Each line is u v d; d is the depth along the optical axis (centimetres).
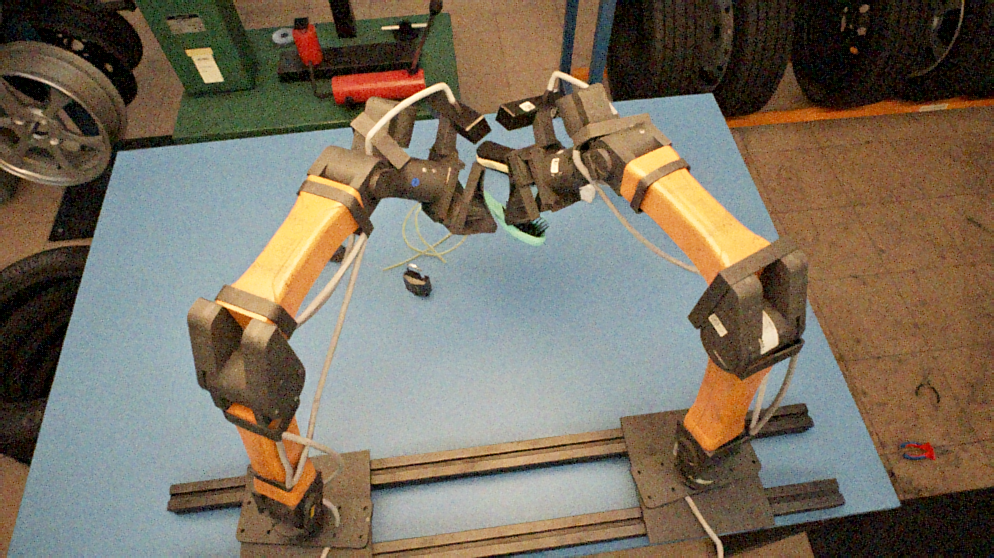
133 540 92.0
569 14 219.8
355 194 64.7
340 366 107.4
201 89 174.7
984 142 239.6
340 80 166.6
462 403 103.5
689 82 191.4
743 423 78.0
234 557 90.7
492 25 281.7
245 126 169.3
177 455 99.1
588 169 73.7
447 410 102.8
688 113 140.6
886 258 210.1
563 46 232.3
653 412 102.3
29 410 144.7
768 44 185.6
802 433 100.0
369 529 87.8
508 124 79.4
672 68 187.0
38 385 186.6
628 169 66.8
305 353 108.8
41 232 219.8
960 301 200.6
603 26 177.3
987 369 187.4
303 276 61.2
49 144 181.0
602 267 118.0
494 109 251.5
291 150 135.5
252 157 134.5
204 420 102.2
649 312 112.6
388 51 179.9
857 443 99.0
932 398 182.5
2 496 169.5
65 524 93.3
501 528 88.9
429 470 93.5
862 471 96.6
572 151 79.2
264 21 285.5
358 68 177.5
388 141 70.3
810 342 108.9
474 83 260.2
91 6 188.3
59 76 172.6
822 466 97.1
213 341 56.7
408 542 88.0
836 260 209.8
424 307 113.6
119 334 111.1
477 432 100.8
